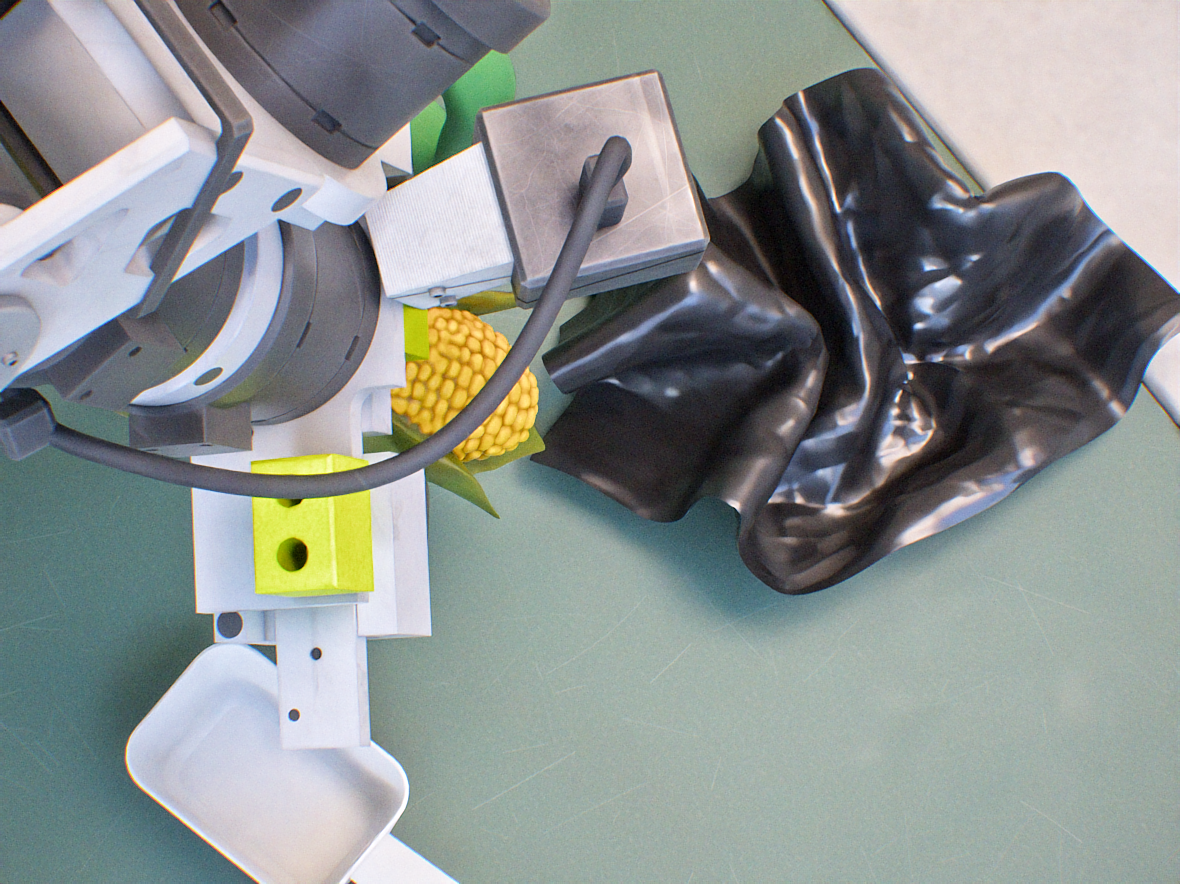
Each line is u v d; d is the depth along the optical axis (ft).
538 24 1.854
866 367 2.809
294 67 1.796
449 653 2.820
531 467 2.874
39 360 1.714
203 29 1.798
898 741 2.805
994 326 2.906
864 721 2.810
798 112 2.896
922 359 2.903
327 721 2.236
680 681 2.817
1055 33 3.037
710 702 2.812
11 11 1.833
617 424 2.860
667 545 2.855
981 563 2.857
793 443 2.728
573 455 2.823
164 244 1.700
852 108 2.868
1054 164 2.995
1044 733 2.810
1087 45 3.034
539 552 2.850
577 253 1.976
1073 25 3.041
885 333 2.836
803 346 2.783
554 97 2.120
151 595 2.829
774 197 2.866
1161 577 2.857
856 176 2.892
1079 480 2.883
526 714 2.805
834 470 2.826
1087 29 3.040
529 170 2.108
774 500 2.839
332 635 2.241
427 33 1.810
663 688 2.815
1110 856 2.777
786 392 2.753
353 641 2.234
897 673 2.824
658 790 2.787
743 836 2.776
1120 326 2.872
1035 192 2.820
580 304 2.923
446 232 2.130
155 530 2.848
